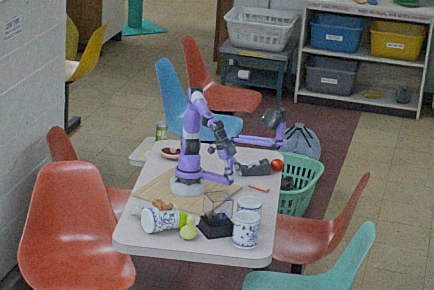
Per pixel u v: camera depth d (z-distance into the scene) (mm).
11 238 4717
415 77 8031
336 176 6600
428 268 5516
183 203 4276
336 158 6890
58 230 4460
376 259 5567
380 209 6175
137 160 5437
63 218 4463
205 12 10297
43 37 4718
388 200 6308
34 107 4739
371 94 7871
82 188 4464
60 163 4432
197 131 4285
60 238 4463
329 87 7842
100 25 8533
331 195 6315
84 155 6625
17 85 4505
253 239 3952
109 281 4214
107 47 8915
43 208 4411
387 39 7604
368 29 7990
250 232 3933
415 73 8020
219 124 4032
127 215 4160
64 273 4294
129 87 7957
